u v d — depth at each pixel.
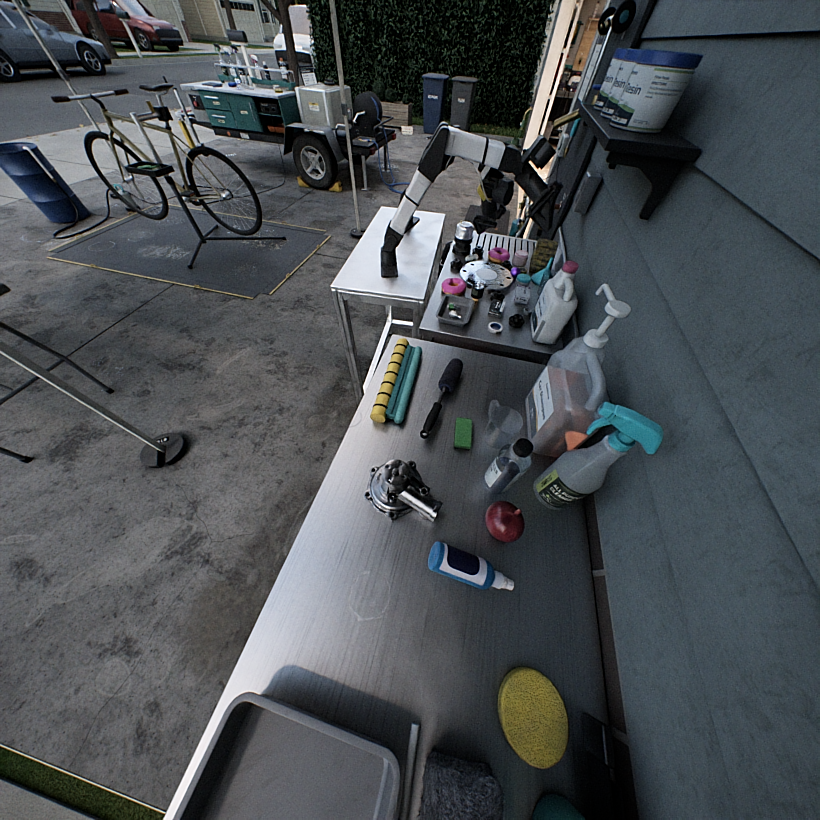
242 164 4.601
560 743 0.393
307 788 0.371
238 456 1.549
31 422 1.604
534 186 0.883
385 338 1.999
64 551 1.237
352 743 0.359
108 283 2.441
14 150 2.778
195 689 1.007
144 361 1.926
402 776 0.383
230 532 1.318
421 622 0.484
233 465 1.516
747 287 0.375
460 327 0.980
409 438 0.701
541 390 0.672
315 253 2.960
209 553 1.262
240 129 3.899
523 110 7.533
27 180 2.741
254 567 1.240
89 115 2.943
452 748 0.400
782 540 0.282
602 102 0.738
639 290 0.621
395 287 1.053
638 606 0.430
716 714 0.296
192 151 2.331
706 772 0.300
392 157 5.346
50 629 1.082
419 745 0.400
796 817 0.229
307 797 0.366
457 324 0.967
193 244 2.926
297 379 1.905
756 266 0.371
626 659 0.426
